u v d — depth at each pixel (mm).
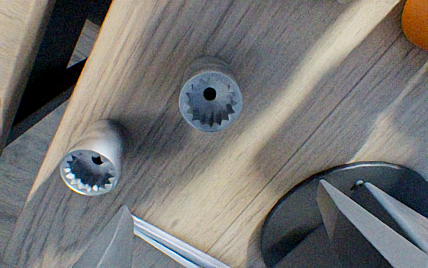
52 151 213
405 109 207
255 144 216
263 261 279
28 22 227
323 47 184
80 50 1056
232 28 177
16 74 254
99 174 192
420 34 158
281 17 175
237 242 265
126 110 200
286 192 239
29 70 275
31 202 235
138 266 276
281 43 182
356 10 174
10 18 224
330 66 190
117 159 175
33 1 219
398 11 175
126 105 198
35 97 445
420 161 229
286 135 214
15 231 250
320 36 181
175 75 189
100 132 184
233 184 233
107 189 178
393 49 186
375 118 209
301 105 202
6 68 242
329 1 171
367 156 225
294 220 244
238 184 234
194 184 232
